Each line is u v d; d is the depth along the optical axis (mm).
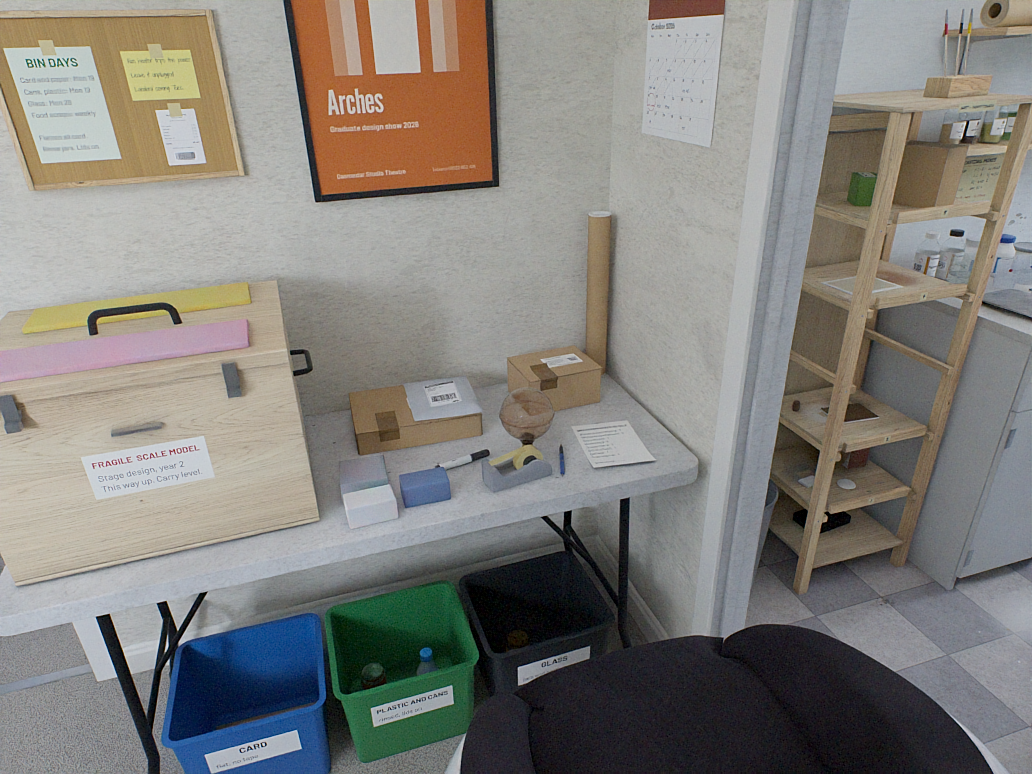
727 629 1757
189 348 1244
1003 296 2076
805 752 1357
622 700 1442
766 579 2328
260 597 2092
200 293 1523
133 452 1253
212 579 1327
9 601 1264
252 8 1458
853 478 2295
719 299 1470
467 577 1977
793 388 2363
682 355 1655
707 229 1469
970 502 2128
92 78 1415
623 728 1387
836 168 2039
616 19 1690
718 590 1699
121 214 1545
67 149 1453
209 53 1458
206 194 1580
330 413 1874
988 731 1810
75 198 1506
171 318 1421
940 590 2263
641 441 1698
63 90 1409
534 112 1727
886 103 1669
